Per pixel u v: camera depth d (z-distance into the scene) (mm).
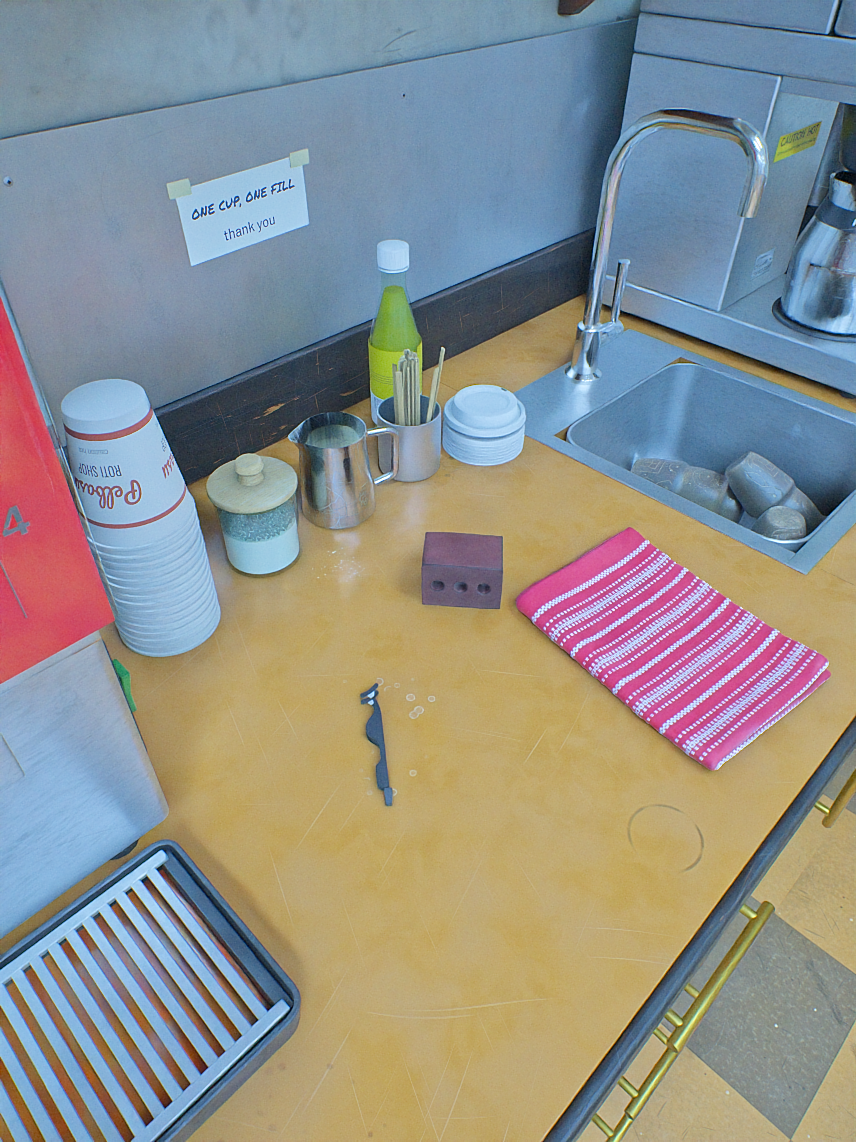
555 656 712
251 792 608
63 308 715
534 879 557
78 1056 466
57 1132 421
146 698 676
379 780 610
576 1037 483
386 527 848
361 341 987
